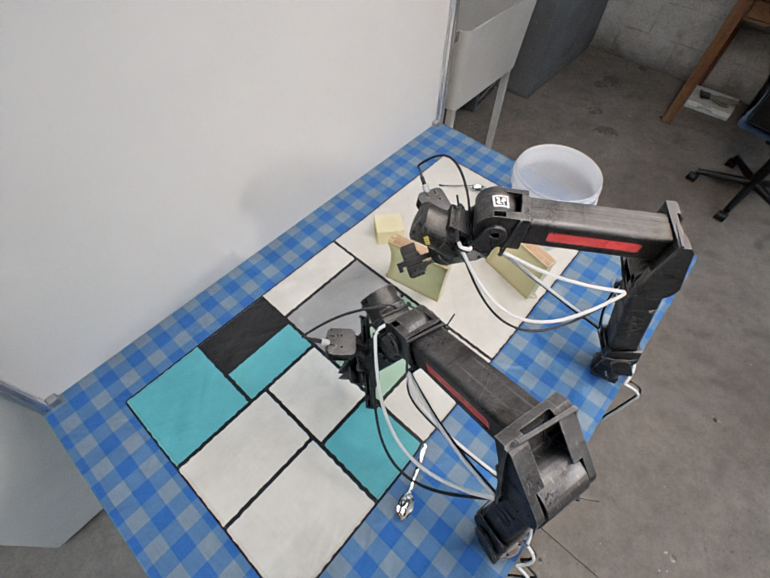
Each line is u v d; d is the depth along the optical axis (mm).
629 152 2487
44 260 680
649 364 1723
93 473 774
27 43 515
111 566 1314
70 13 529
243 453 797
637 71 2998
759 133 1900
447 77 1252
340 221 1136
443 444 811
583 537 1374
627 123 2648
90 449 798
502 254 586
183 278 933
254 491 760
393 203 1175
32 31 512
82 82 581
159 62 641
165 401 851
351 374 711
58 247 685
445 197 692
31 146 578
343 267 1047
